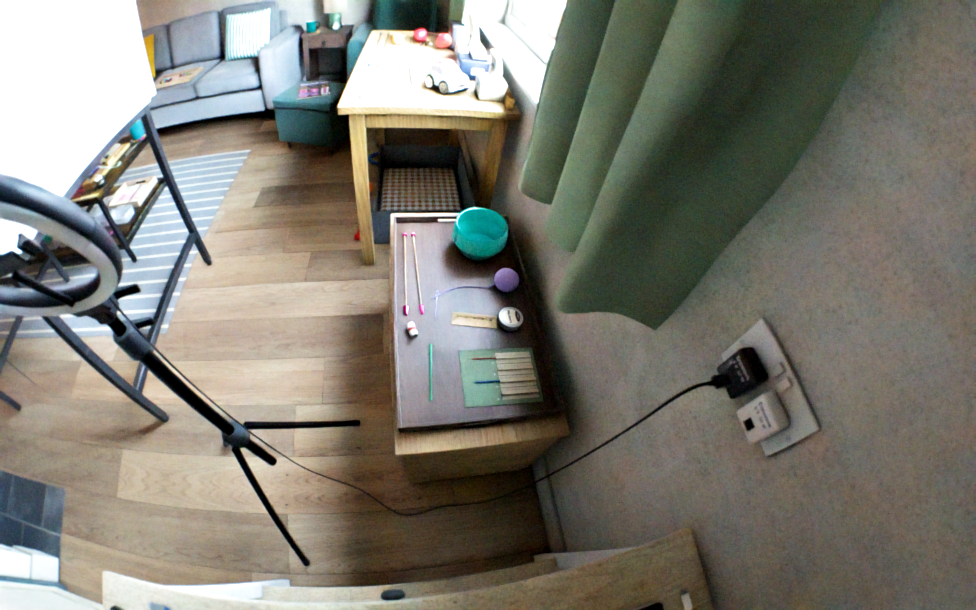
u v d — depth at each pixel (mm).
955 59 92
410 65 1281
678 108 278
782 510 315
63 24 295
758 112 282
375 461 1100
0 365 619
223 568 768
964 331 134
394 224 1084
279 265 1499
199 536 800
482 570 951
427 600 344
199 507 855
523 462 1039
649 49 342
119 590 225
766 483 345
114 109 609
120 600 217
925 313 174
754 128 293
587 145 467
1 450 563
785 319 335
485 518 1053
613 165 378
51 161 412
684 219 398
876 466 210
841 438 256
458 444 753
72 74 392
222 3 1888
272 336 1288
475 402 812
